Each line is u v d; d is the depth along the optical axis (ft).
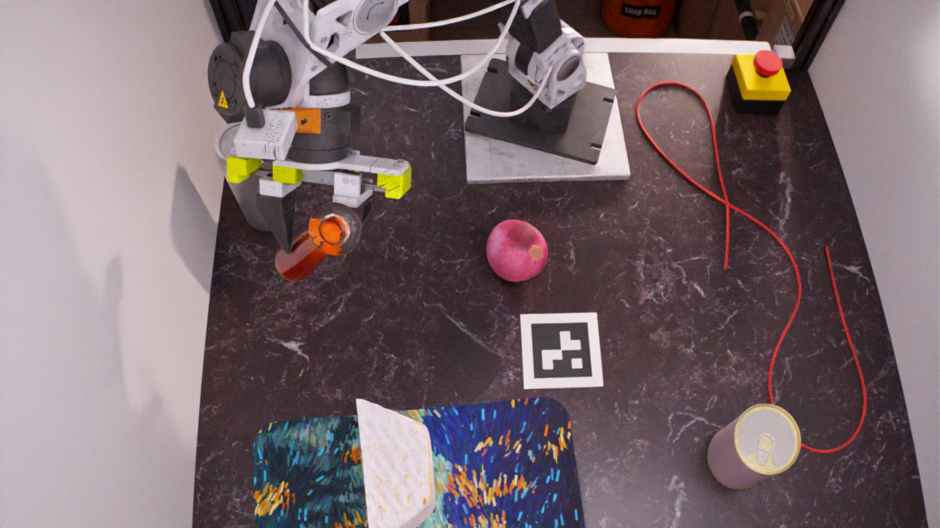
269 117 1.672
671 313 2.852
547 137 3.130
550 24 2.513
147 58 2.250
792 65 3.401
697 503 2.523
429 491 2.358
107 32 1.940
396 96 3.314
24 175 1.514
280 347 2.782
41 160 1.592
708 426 2.650
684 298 2.880
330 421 2.646
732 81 3.302
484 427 2.641
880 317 2.841
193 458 2.560
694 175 3.138
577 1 7.362
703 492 2.541
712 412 2.674
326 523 2.482
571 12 7.288
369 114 3.268
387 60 3.410
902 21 2.543
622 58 3.429
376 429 2.455
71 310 1.730
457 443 2.615
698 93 3.328
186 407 2.533
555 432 2.633
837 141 3.193
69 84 1.725
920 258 2.567
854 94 2.996
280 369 2.743
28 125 1.527
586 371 2.746
